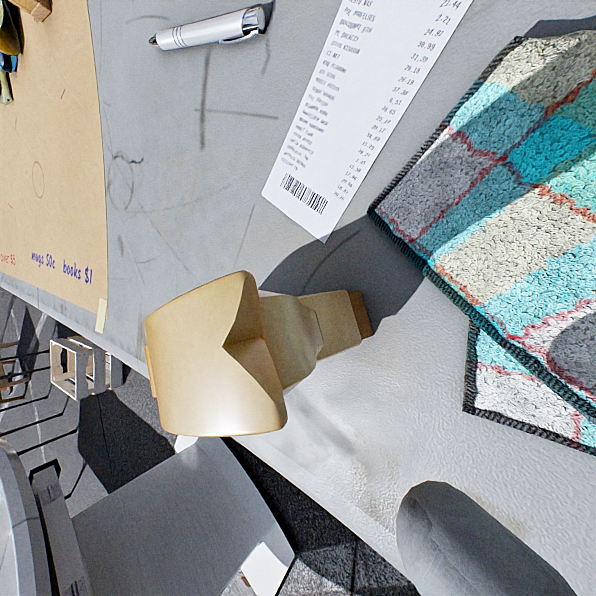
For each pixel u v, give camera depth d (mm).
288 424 198
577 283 105
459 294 124
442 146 127
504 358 120
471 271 121
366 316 155
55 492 809
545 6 114
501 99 113
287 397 198
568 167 103
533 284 111
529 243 111
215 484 1339
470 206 121
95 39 333
